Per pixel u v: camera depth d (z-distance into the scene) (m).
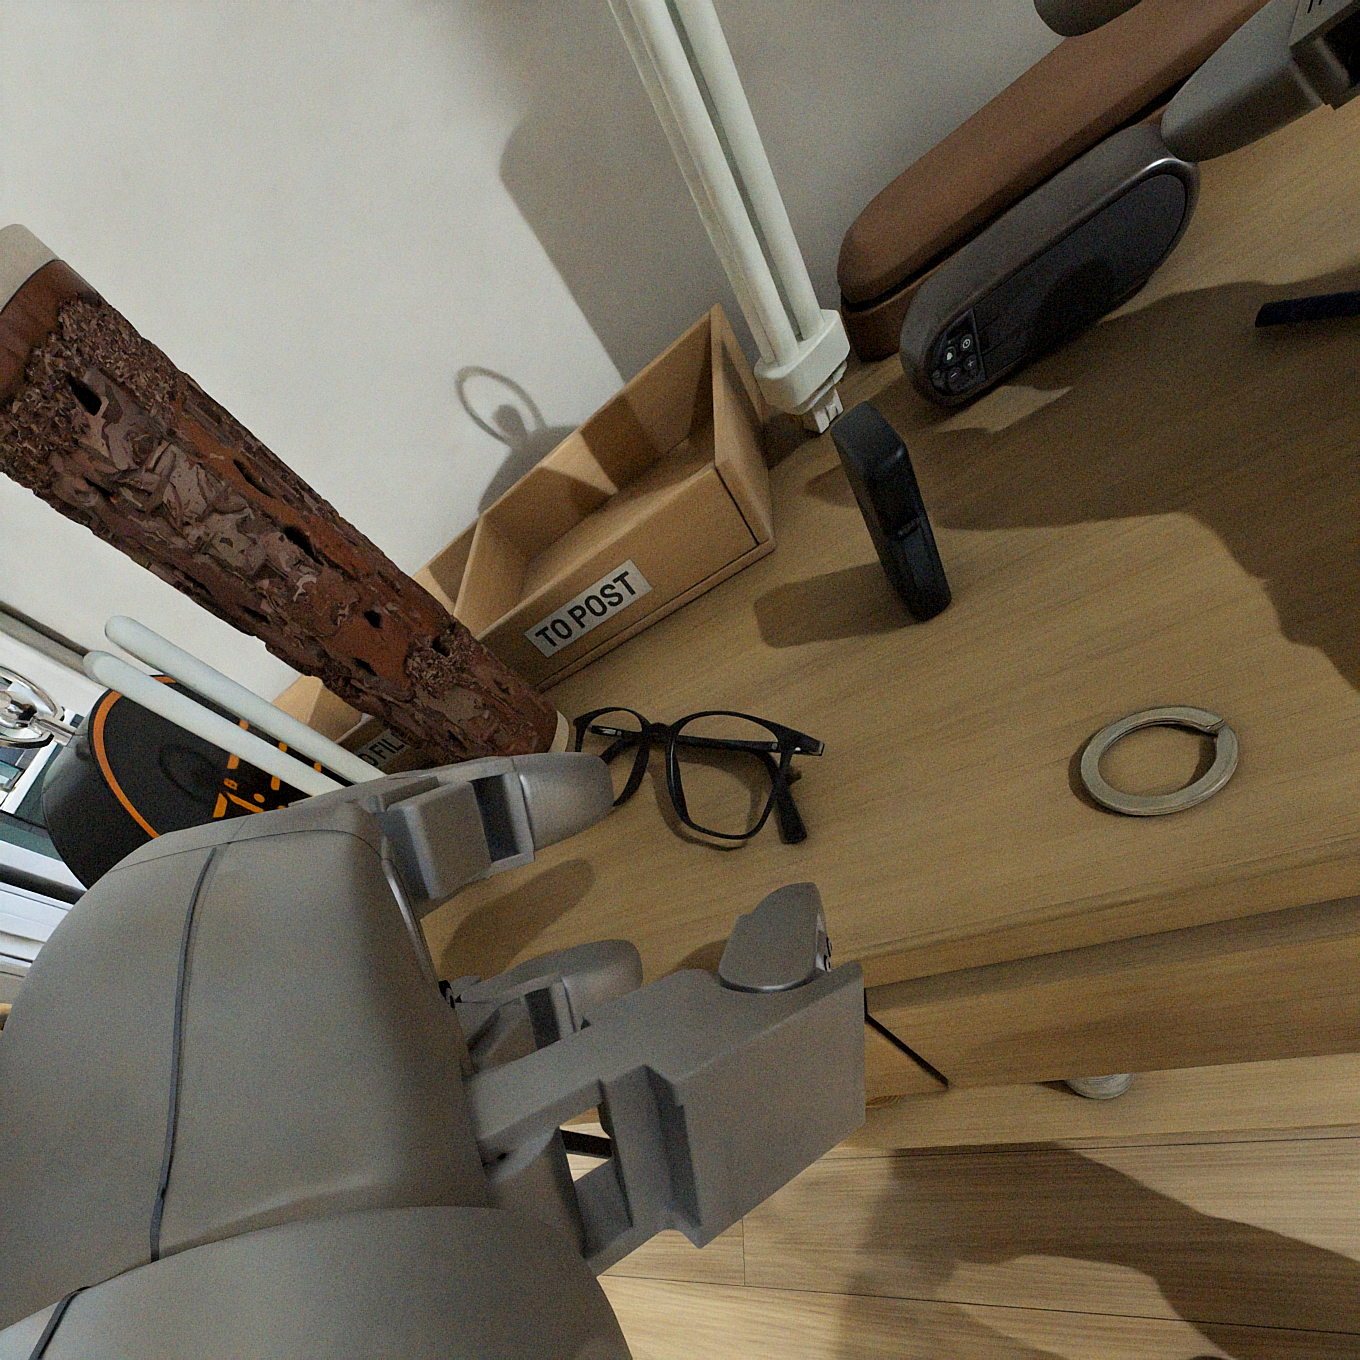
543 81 0.277
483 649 0.280
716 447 0.250
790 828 0.204
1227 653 0.150
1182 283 0.201
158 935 0.058
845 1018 0.084
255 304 0.346
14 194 0.311
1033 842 0.160
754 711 0.242
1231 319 0.185
